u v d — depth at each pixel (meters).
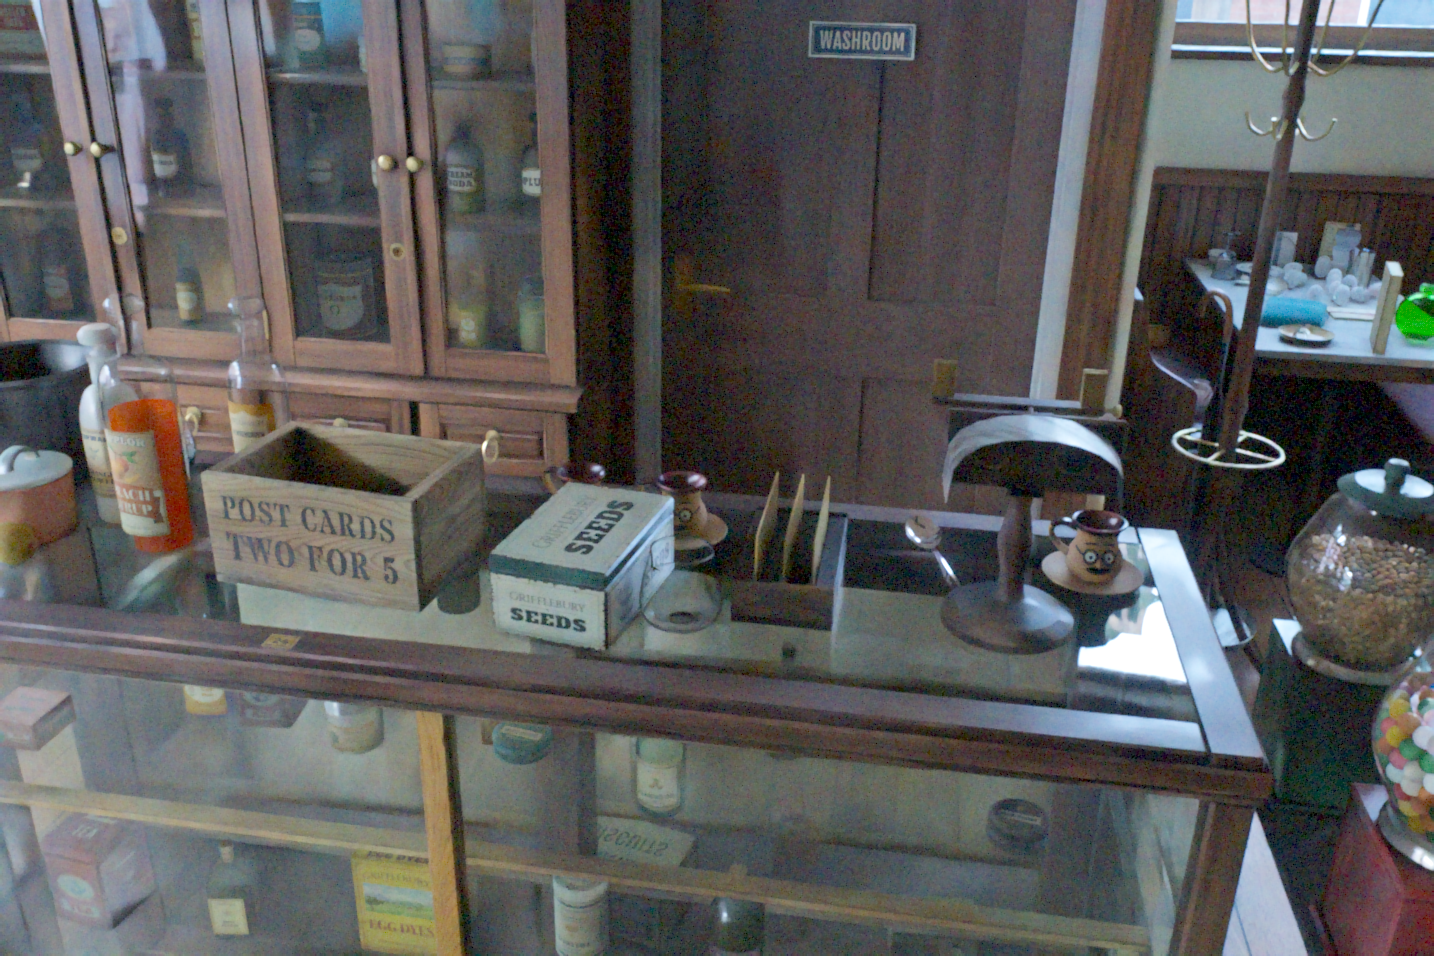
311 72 2.536
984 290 2.773
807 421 2.961
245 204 2.595
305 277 2.822
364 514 1.294
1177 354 4.259
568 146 2.436
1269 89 4.167
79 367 1.535
